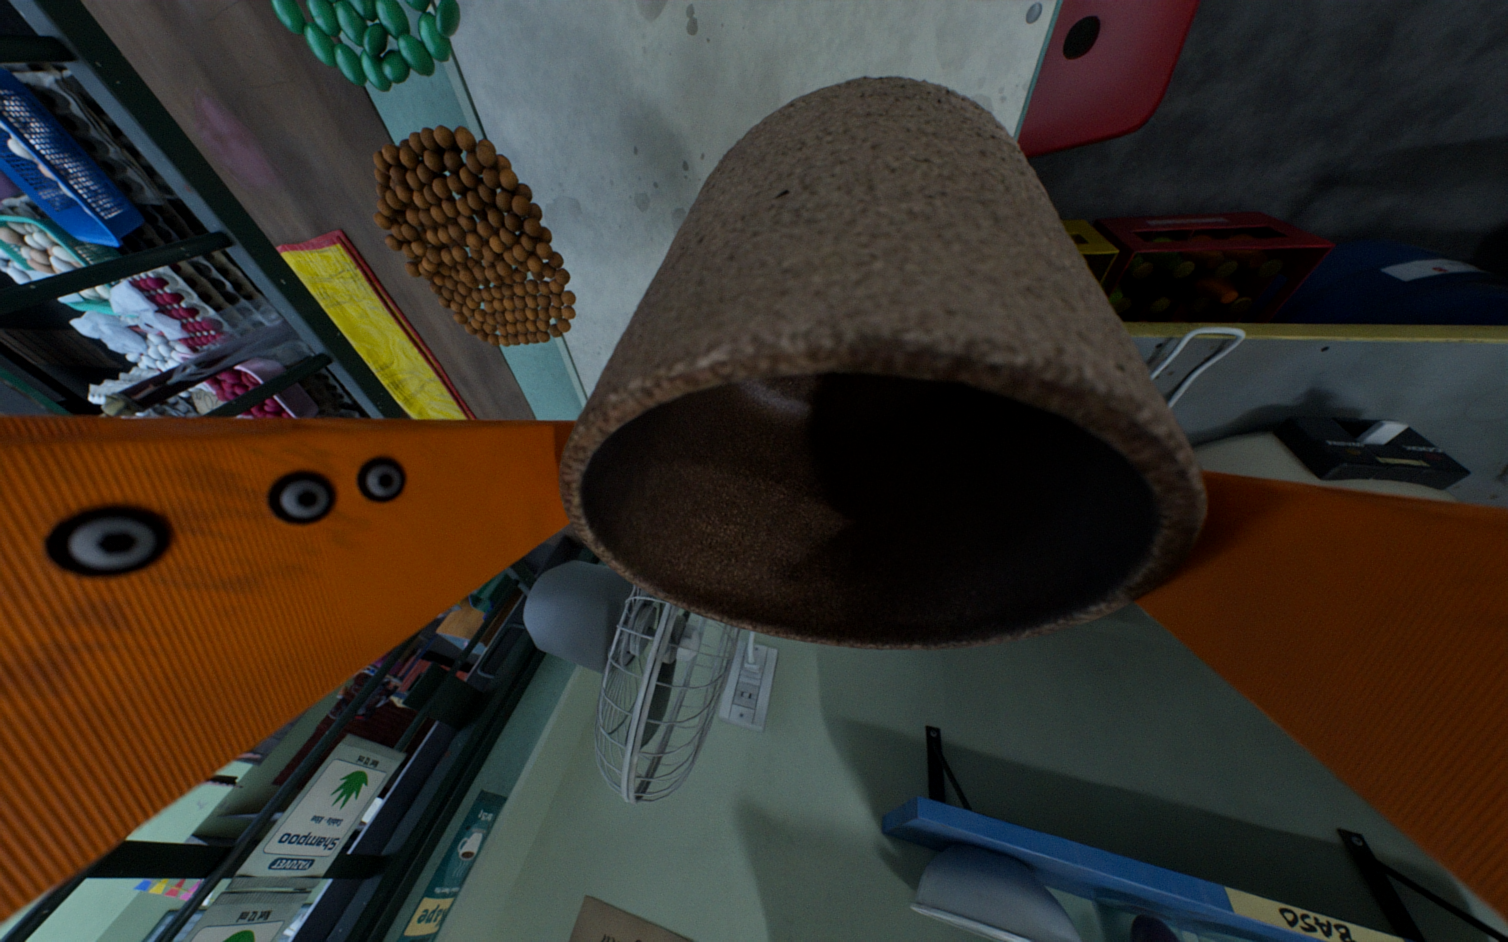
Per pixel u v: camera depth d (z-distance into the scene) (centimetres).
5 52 19.5
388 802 54.3
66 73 116.2
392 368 59.9
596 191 35.8
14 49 19.6
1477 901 44.2
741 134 30.4
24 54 19.9
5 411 226.8
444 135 21.4
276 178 43.3
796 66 27.1
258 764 561.1
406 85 33.9
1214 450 48.4
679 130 31.2
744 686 64.3
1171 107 79.1
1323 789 51.6
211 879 30.7
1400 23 66.7
